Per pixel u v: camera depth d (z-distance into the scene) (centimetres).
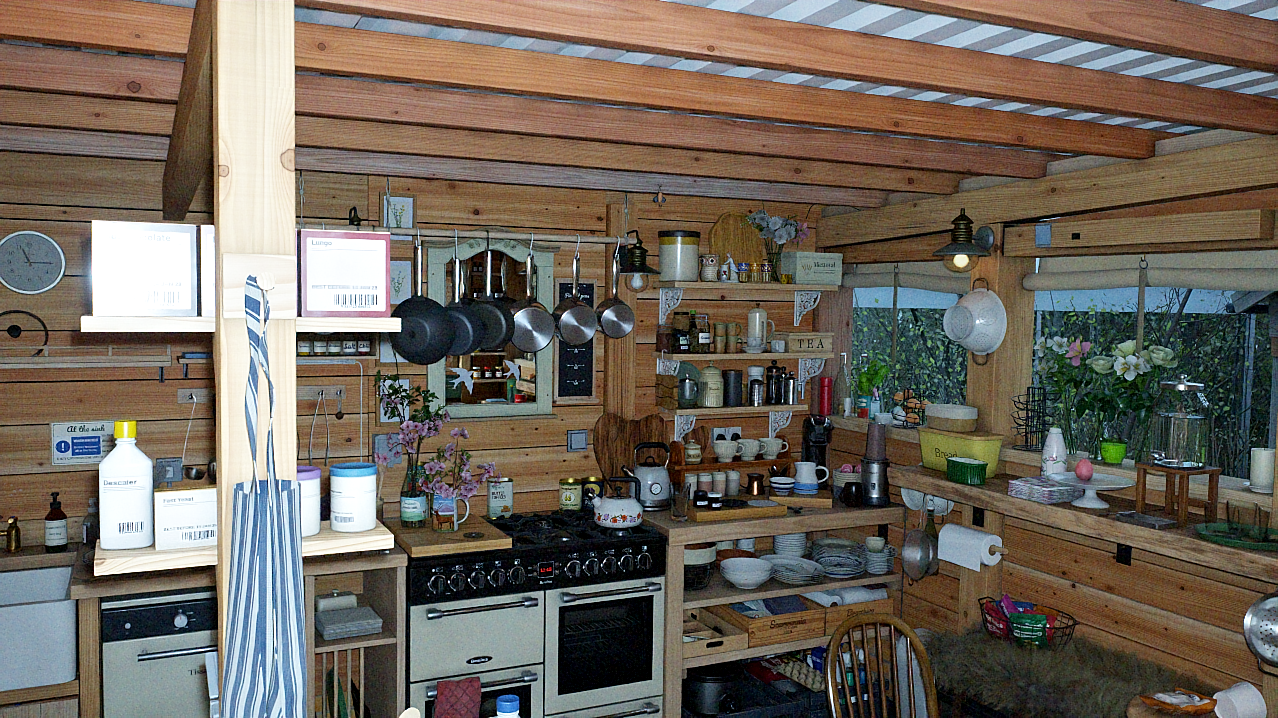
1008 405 401.1
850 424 477.4
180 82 249.0
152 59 246.1
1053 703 321.2
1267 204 310.8
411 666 360.2
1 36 197.2
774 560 456.1
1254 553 277.5
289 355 131.5
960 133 300.1
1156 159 332.9
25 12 196.4
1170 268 342.7
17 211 352.8
